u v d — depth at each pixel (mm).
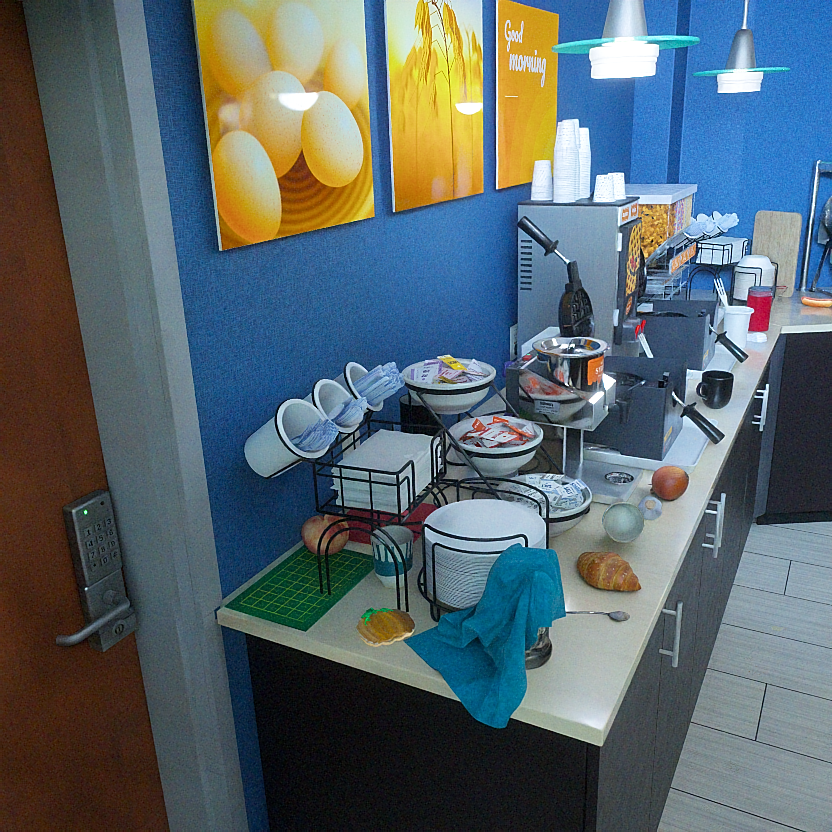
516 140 2406
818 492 3529
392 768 1506
